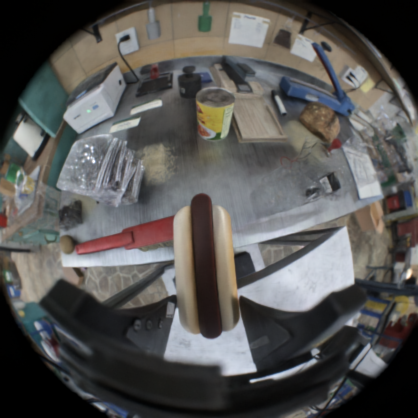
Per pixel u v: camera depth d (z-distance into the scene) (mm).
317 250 238
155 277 707
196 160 289
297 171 305
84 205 251
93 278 929
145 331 52
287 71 390
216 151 297
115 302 314
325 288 223
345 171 329
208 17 123
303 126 343
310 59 294
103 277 948
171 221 203
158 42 221
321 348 133
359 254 1175
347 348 76
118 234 186
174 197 271
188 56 330
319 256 236
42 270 783
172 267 902
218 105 206
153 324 63
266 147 310
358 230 1233
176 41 240
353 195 315
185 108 319
